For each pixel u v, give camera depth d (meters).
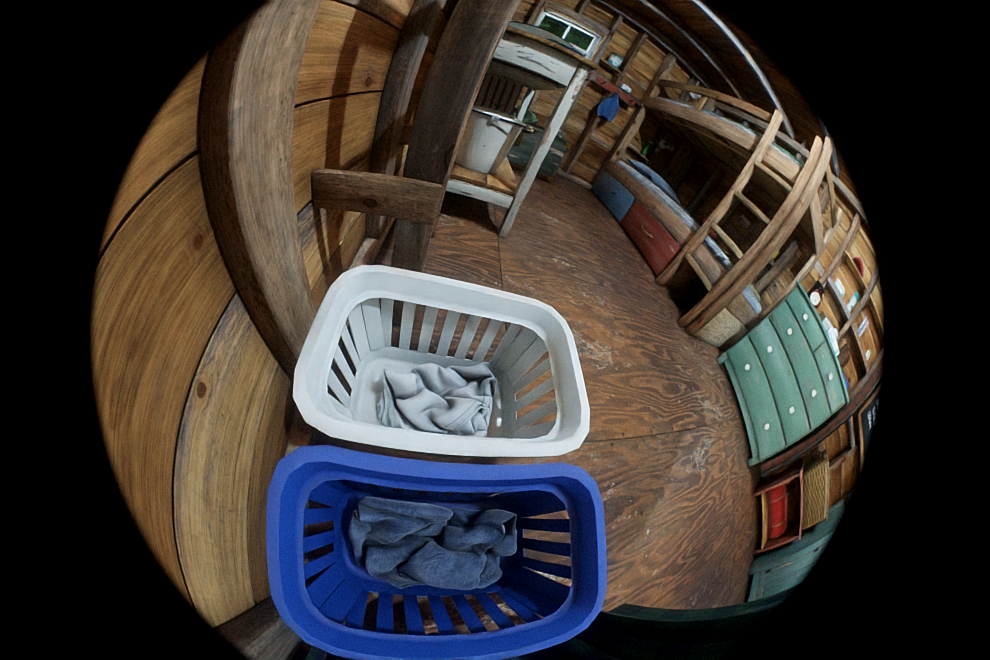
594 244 1.316
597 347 0.793
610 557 0.400
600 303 0.957
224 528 0.099
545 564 0.285
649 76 1.145
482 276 0.794
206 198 0.085
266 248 0.166
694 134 1.239
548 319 0.447
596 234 1.440
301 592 0.114
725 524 0.511
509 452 0.274
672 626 0.089
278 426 0.295
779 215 0.473
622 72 1.149
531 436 0.417
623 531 0.449
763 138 0.374
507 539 0.325
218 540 0.078
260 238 0.151
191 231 0.080
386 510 0.295
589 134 1.807
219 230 0.113
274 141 0.111
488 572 0.291
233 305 0.170
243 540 0.125
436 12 0.188
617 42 0.909
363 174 0.276
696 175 1.750
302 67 0.097
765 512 0.512
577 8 0.647
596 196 2.237
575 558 0.242
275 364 0.286
